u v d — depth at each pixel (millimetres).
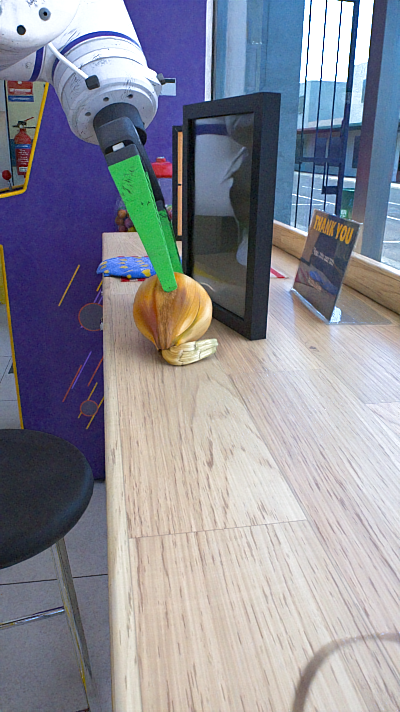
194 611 209
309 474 303
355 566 234
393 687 178
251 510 271
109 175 1524
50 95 1421
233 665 187
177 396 395
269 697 175
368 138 881
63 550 754
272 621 205
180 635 198
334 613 209
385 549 245
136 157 440
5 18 344
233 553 241
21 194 1500
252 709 171
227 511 270
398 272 619
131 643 195
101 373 1741
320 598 217
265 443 334
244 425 355
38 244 1558
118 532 253
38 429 1774
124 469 304
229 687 178
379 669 185
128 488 287
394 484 294
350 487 291
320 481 296
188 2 1397
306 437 342
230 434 344
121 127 446
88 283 1627
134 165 441
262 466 309
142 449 324
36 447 849
